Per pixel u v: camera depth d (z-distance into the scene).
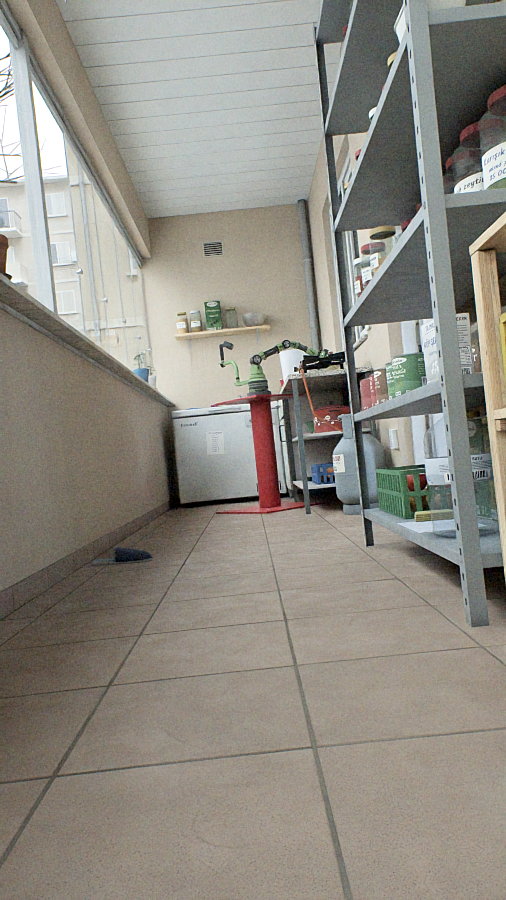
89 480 3.044
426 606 1.524
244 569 2.281
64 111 3.751
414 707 0.956
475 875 0.586
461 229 1.483
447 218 1.399
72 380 2.926
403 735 0.870
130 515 3.960
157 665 1.283
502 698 0.959
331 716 0.953
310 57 4.127
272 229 6.455
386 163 1.961
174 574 2.329
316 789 0.755
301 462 4.066
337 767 0.802
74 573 2.606
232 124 4.829
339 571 2.063
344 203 2.256
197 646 1.386
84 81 3.977
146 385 4.612
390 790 0.738
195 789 0.784
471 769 0.767
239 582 2.051
